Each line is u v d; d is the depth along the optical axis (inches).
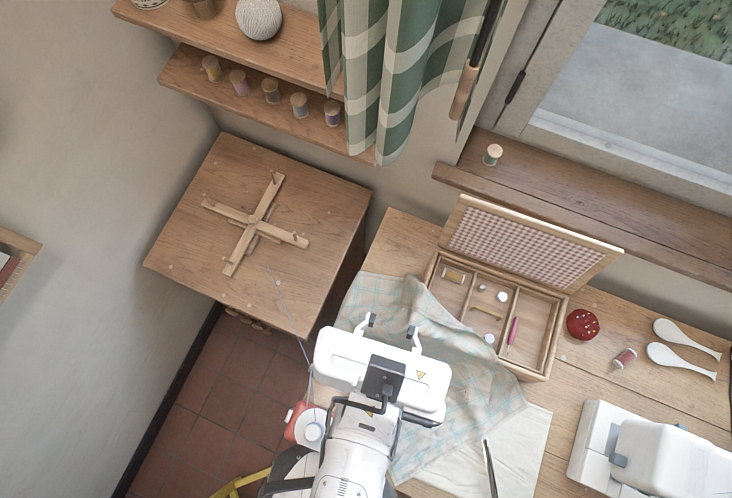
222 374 69.48
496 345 38.15
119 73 33.43
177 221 45.59
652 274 39.32
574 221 35.08
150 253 44.54
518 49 29.07
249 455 65.83
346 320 41.27
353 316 40.93
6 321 32.39
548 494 37.52
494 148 35.31
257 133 47.12
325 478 21.29
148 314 51.36
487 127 37.49
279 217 45.62
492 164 36.49
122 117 35.46
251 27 25.15
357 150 22.77
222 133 48.78
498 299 39.31
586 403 38.97
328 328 26.12
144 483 64.79
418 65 16.85
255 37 25.82
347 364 25.13
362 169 44.44
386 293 42.98
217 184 46.86
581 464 35.92
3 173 27.72
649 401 39.75
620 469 31.61
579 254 32.93
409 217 45.49
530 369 36.34
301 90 33.66
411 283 40.09
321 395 40.17
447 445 38.70
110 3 30.31
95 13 29.51
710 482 27.76
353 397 21.43
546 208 35.45
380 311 41.48
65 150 31.48
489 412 39.07
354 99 18.75
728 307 39.02
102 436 52.22
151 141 39.97
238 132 48.96
